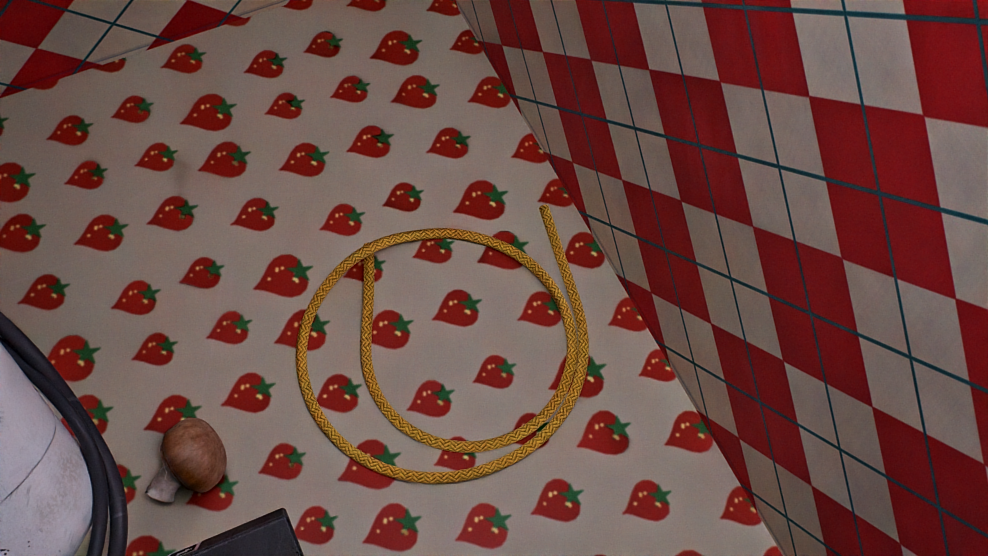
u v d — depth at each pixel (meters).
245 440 0.974
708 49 0.768
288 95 1.132
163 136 1.104
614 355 1.025
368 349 1.007
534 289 1.050
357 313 1.031
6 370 0.477
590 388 1.010
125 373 0.996
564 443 0.986
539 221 1.082
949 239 0.614
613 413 1.001
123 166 1.087
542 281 1.048
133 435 0.972
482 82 1.150
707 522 0.962
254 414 0.985
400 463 0.972
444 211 1.082
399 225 1.073
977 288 0.608
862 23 0.615
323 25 1.172
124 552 0.502
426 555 0.938
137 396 0.987
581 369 1.008
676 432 0.996
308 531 0.943
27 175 1.078
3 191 1.069
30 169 1.081
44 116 1.108
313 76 1.143
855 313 0.722
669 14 0.798
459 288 1.047
